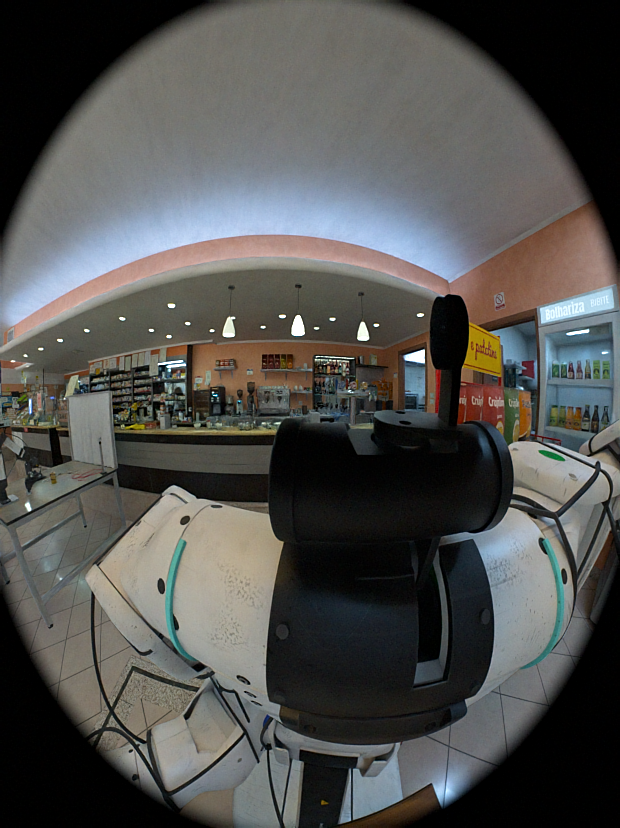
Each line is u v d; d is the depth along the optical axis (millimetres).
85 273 1270
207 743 87
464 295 1935
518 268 1037
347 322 3127
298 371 4321
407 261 2074
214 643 58
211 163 882
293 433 69
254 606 66
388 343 4191
